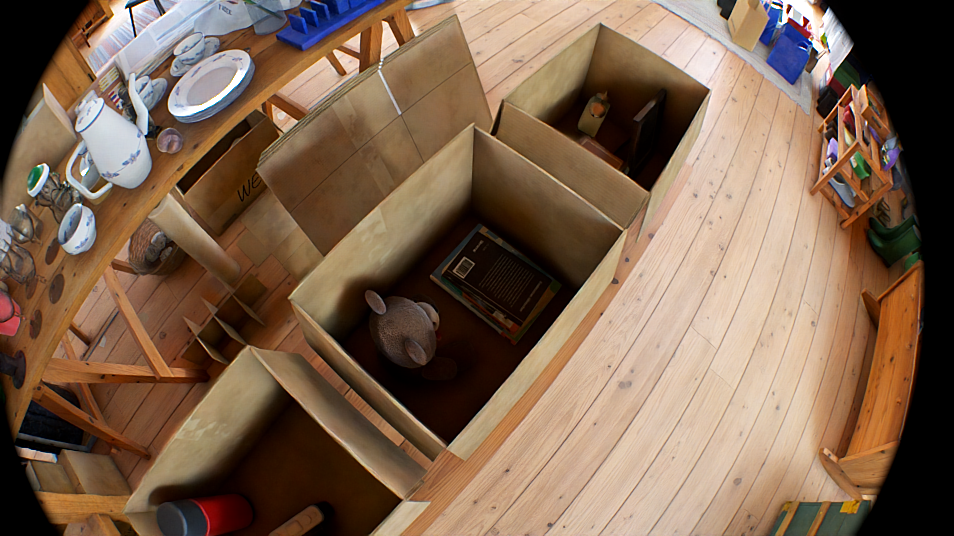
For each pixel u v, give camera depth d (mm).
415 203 703
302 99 1683
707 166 1559
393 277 837
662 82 825
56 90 1384
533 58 1761
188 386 1252
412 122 1142
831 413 1171
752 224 1464
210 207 1289
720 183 1530
